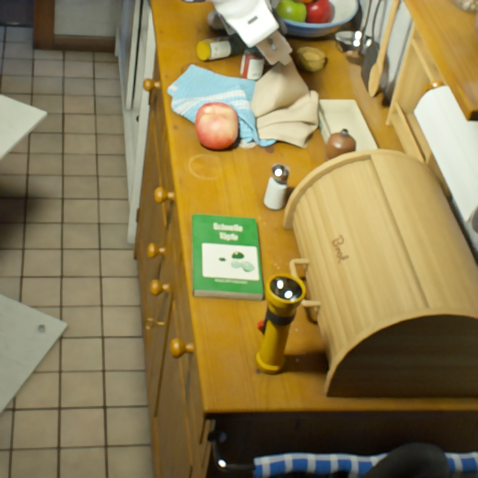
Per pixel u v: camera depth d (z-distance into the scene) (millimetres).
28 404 2448
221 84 2085
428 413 1506
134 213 2861
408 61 1869
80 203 3042
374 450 1579
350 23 2386
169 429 2010
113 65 3662
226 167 1894
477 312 1439
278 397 1480
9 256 2832
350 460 1499
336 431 1541
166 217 2155
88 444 2379
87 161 3205
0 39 3714
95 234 2942
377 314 1452
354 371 1465
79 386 2506
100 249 2896
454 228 1611
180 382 1879
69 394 2484
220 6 1784
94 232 2948
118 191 3106
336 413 1484
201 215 1753
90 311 2703
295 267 1700
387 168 1665
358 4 2376
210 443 1531
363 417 1496
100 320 2682
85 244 2904
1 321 2626
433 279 1467
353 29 2365
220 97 1990
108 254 2882
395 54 2115
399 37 2095
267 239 1748
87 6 3622
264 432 1524
